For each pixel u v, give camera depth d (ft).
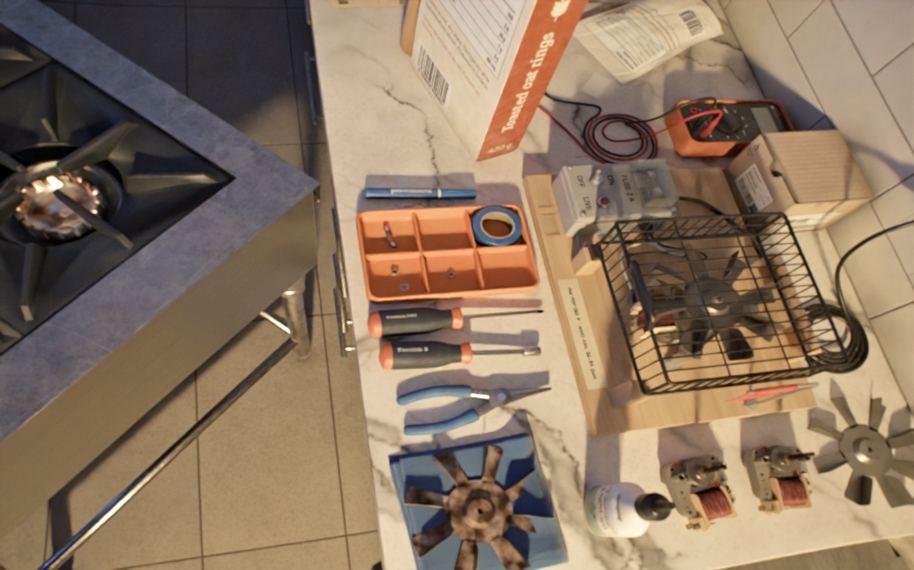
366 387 2.265
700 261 2.266
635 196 2.506
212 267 2.546
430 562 2.046
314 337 5.411
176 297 2.472
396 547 2.069
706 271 2.180
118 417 2.852
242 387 4.513
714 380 2.011
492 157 2.759
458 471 2.174
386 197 2.568
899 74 2.482
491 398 2.286
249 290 3.030
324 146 6.214
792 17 2.958
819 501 2.368
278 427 5.064
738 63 3.269
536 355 2.390
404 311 2.307
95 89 2.810
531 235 2.640
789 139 2.654
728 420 2.442
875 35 2.567
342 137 2.685
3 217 2.523
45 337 2.330
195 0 6.703
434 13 2.482
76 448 2.720
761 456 2.271
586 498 2.204
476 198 2.670
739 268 2.205
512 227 2.563
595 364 2.361
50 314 2.380
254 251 2.758
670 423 2.314
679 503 2.200
